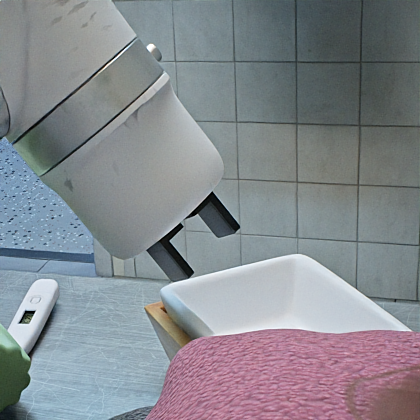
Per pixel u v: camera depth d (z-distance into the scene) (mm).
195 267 2909
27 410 546
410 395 296
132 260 2975
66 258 3155
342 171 2634
